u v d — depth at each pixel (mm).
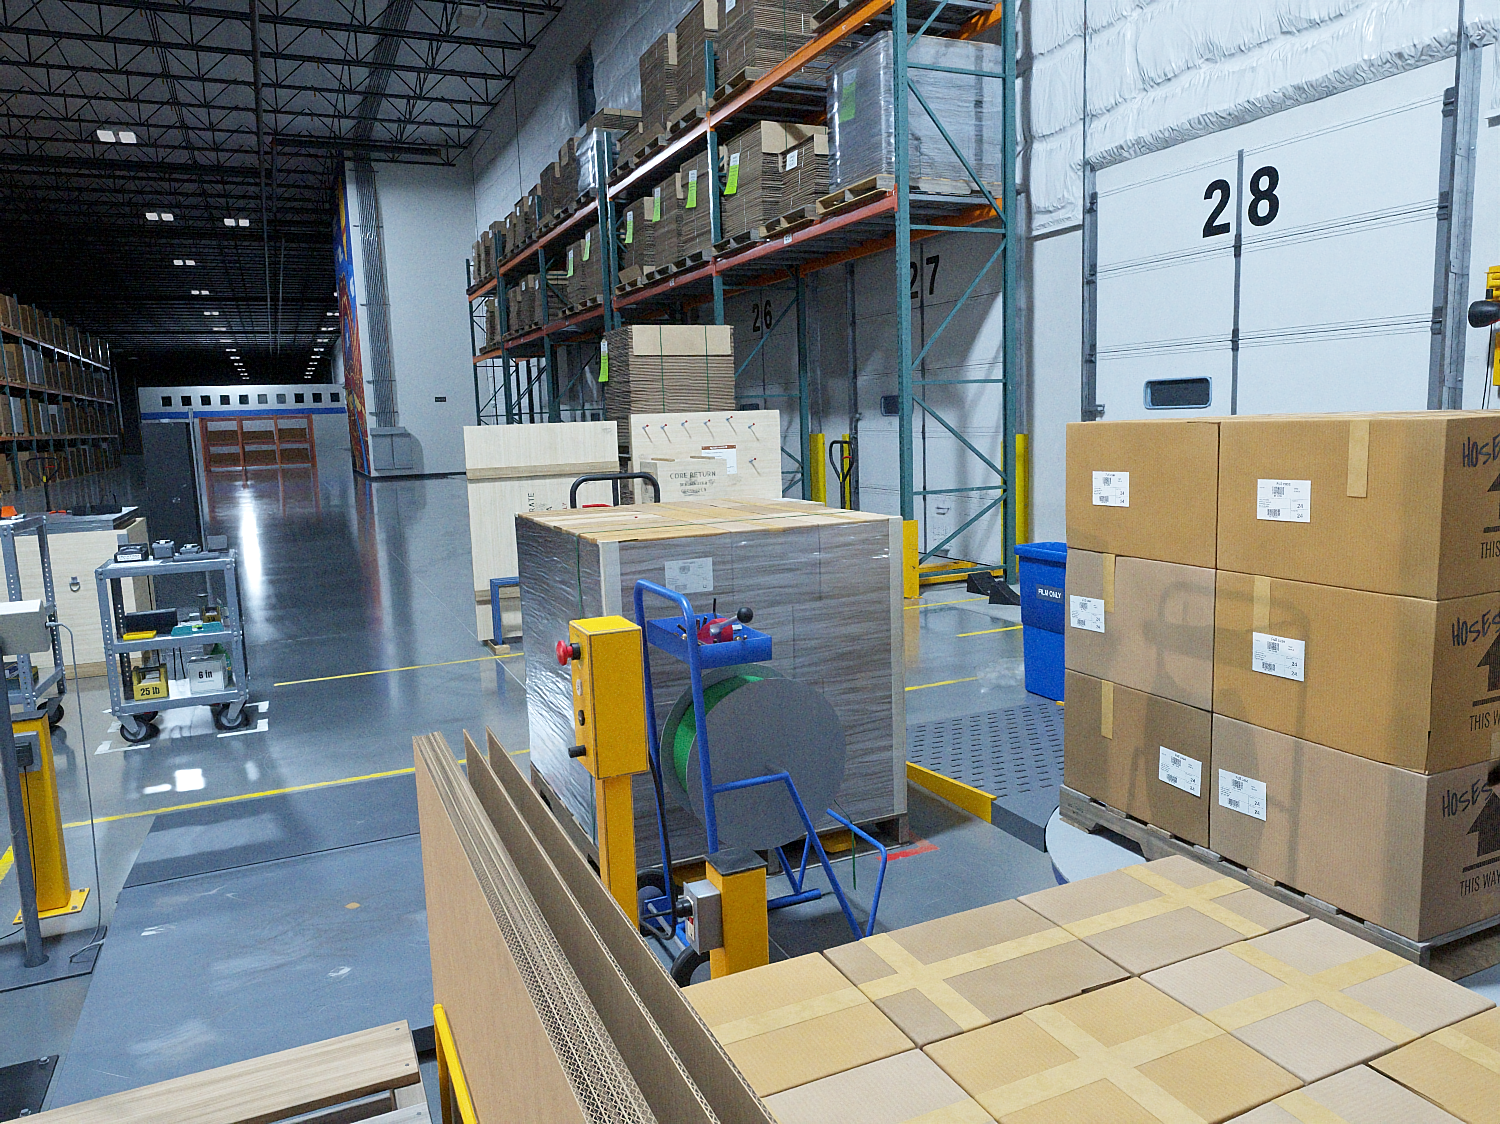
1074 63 8108
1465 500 2301
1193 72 7149
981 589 8251
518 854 1197
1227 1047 1439
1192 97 7106
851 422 11744
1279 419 2689
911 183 8097
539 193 18179
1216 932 1751
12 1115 2286
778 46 10062
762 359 13740
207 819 3960
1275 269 6693
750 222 10487
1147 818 3153
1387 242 6014
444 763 1361
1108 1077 1383
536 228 18418
